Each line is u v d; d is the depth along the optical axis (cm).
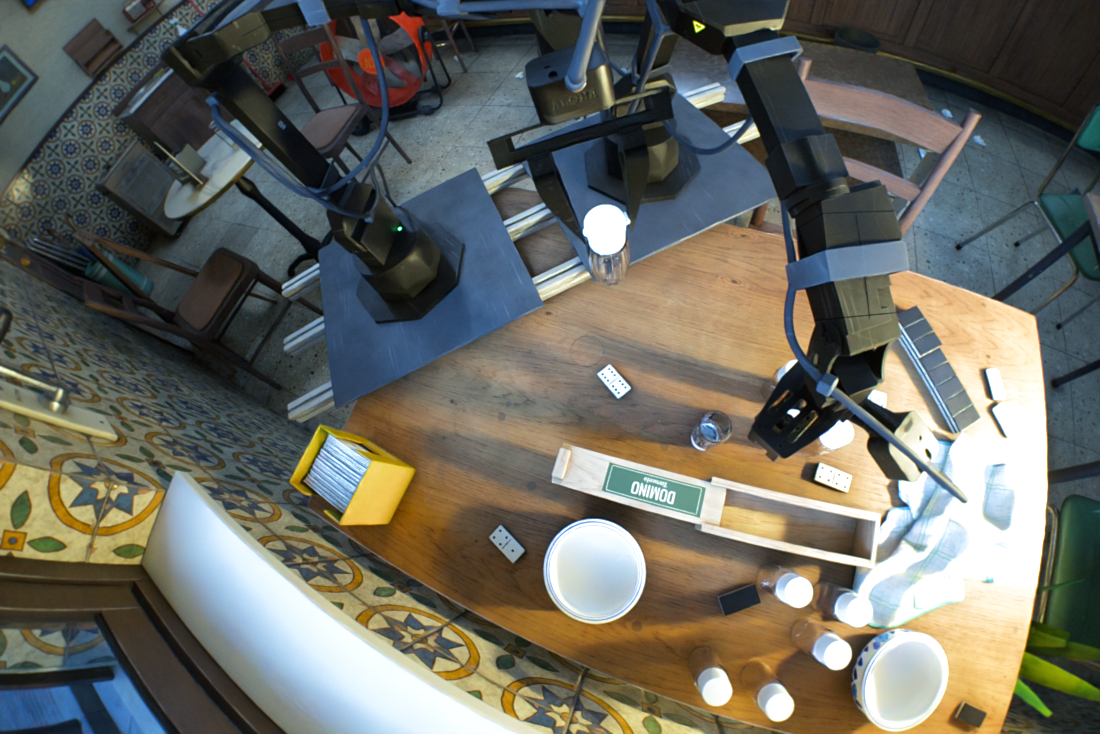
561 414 53.0
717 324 54.2
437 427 55.4
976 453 39.4
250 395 157.6
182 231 239.9
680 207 59.2
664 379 52.4
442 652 38.2
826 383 24.1
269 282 136.2
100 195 200.3
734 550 42.3
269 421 124.2
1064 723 32.0
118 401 55.4
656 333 55.3
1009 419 39.2
